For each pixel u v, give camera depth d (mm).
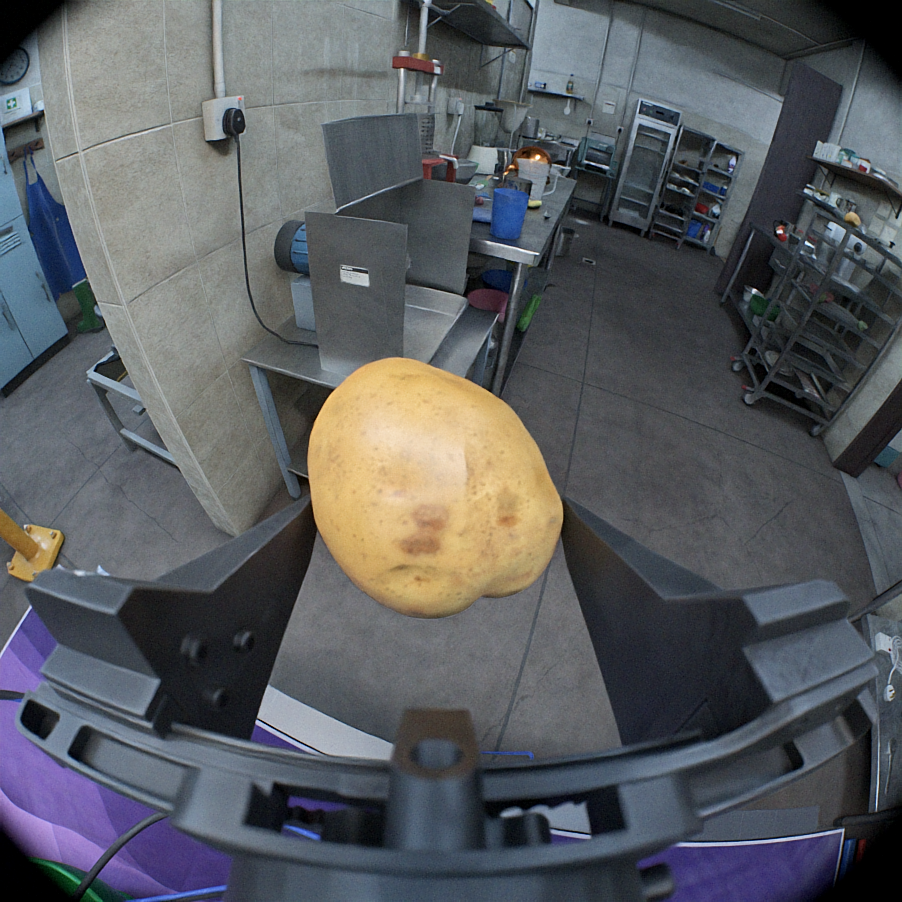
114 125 380
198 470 933
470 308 1133
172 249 628
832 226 1502
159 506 1248
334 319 773
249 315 933
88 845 134
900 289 1236
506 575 105
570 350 2137
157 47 352
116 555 1090
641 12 2593
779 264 1923
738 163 3464
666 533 1372
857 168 1323
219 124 548
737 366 2209
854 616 973
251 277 886
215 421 939
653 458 1632
